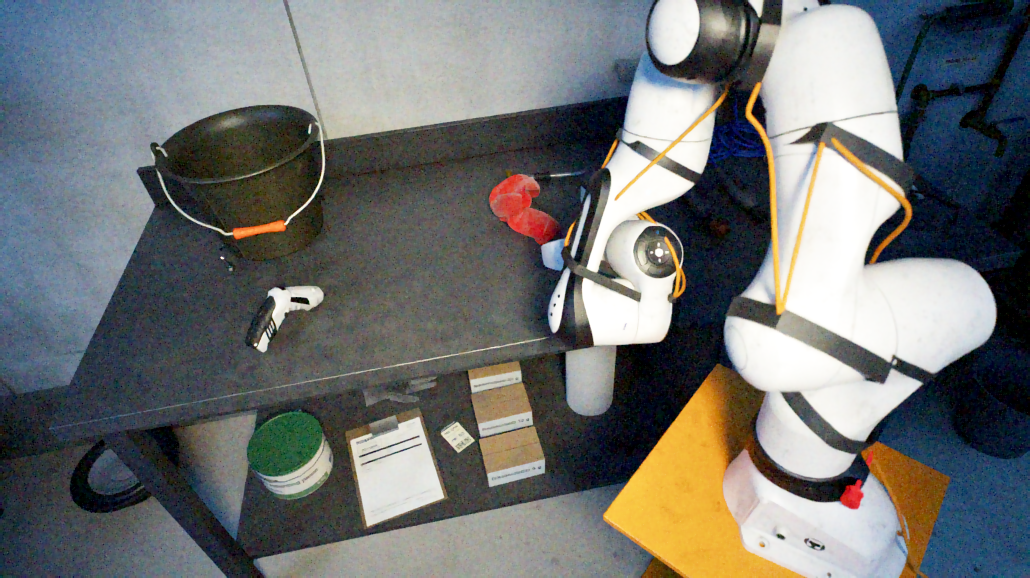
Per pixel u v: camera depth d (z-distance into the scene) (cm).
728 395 93.9
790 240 56.1
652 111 70.3
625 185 74.1
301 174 122.5
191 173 127.2
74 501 178.8
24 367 180.0
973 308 54.6
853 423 61.8
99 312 172.2
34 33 124.6
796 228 55.7
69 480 196.3
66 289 165.3
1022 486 173.0
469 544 171.2
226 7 127.9
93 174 146.0
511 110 155.0
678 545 76.9
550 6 140.0
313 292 114.1
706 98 68.6
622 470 163.4
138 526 182.4
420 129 149.7
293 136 134.1
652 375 187.3
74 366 183.2
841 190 53.0
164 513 185.0
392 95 146.8
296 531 156.6
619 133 77.9
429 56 142.3
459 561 167.8
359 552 171.7
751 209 127.4
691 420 90.9
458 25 139.0
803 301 53.6
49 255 157.8
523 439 164.8
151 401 102.1
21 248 155.0
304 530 156.7
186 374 106.3
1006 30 166.5
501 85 150.2
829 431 62.5
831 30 52.4
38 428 197.2
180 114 140.5
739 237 124.7
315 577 167.2
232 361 107.9
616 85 155.9
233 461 197.5
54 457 203.5
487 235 131.1
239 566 145.9
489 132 153.5
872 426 62.2
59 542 180.2
